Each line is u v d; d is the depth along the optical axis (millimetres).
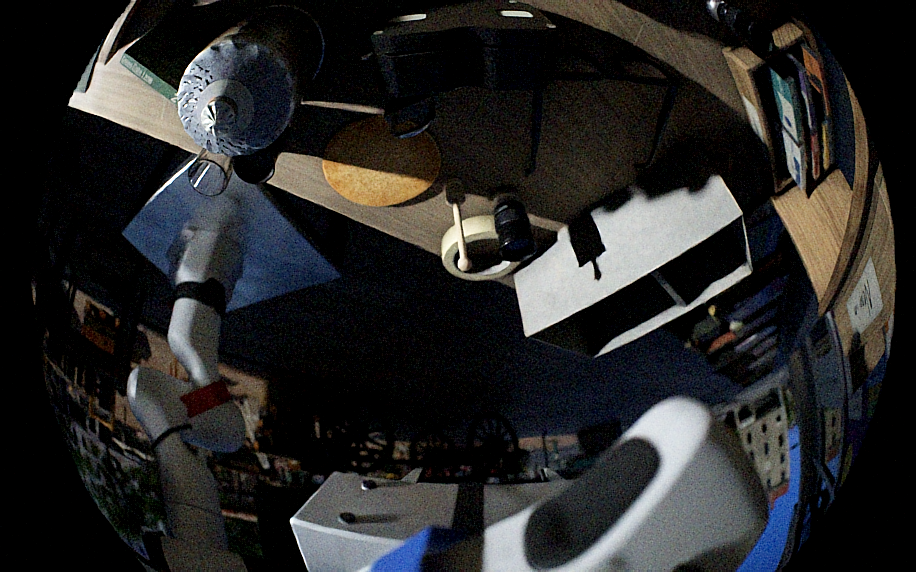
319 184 367
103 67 113
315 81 263
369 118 305
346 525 97
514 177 392
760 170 381
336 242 748
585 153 368
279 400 2900
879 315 86
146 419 329
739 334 1314
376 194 387
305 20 194
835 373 1513
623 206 410
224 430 451
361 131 316
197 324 486
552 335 507
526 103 312
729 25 171
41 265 538
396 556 60
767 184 395
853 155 415
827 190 285
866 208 83
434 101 279
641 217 387
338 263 736
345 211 407
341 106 292
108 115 181
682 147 357
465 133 337
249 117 182
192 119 170
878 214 65
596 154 369
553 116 326
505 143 352
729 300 1025
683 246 336
